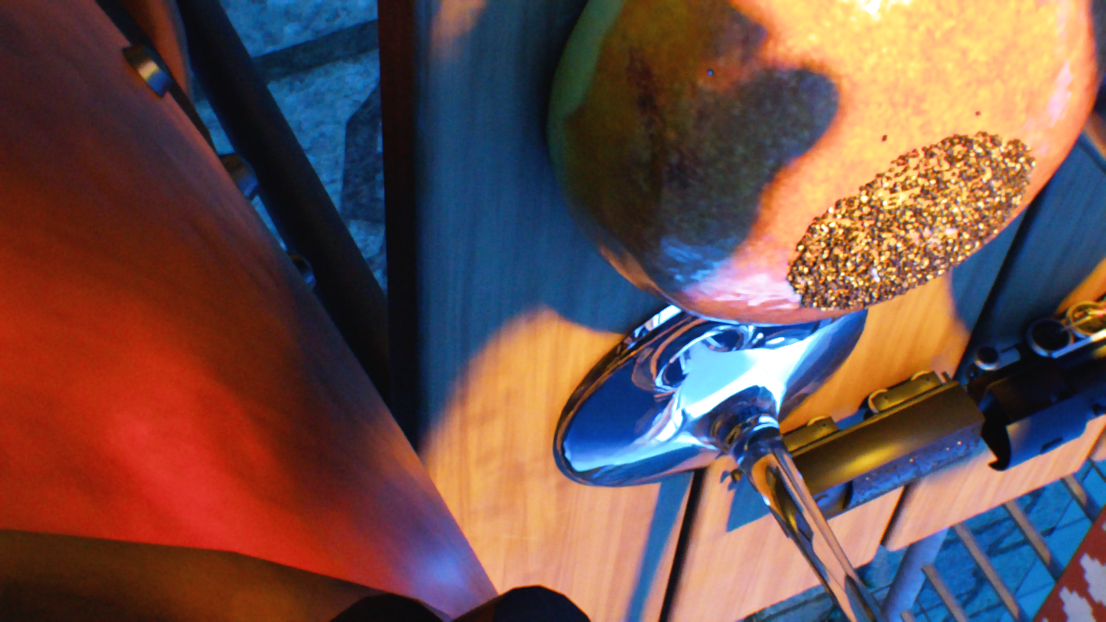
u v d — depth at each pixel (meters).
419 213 0.276
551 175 0.283
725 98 0.239
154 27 0.314
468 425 0.334
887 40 0.236
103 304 0.157
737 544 0.446
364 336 0.473
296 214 0.500
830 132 0.241
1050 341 0.417
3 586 0.119
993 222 0.269
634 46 0.244
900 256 0.261
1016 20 0.243
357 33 1.104
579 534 0.397
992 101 0.247
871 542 0.491
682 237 0.255
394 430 0.221
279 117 0.525
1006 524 2.478
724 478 0.410
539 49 0.257
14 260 0.151
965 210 0.259
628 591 0.437
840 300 0.270
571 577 0.413
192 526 0.143
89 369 0.147
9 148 0.164
